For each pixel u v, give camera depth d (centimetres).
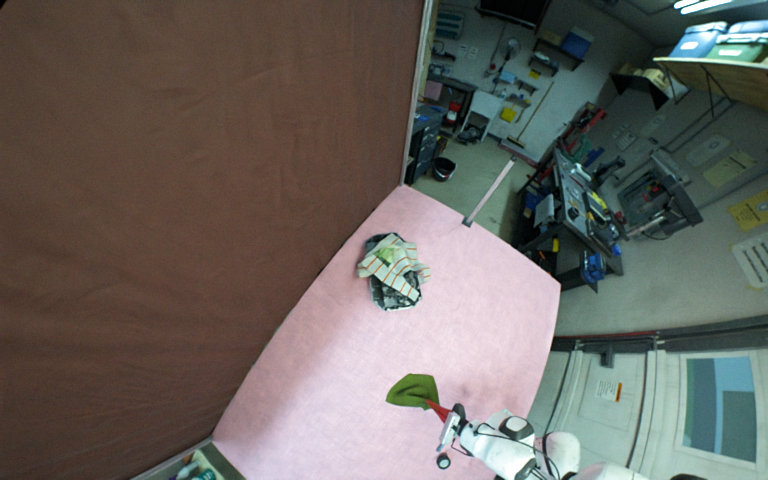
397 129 59.4
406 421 54.0
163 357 20.4
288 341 63.0
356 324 67.8
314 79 22.1
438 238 85.0
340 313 69.0
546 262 111.8
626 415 31.5
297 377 57.9
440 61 201.0
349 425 52.3
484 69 178.6
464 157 237.5
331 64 22.1
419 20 24.3
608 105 100.7
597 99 106.8
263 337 56.8
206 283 26.9
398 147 69.7
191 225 19.7
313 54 17.9
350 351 63.6
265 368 57.7
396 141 65.1
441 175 192.7
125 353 12.3
